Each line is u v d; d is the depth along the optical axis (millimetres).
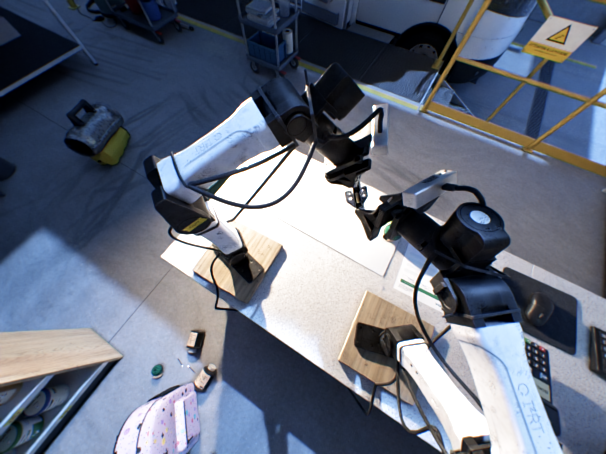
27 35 2506
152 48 2799
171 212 340
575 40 1486
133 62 2682
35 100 2406
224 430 1294
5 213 1855
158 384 1382
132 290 1609
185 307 1565
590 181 2015
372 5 2833
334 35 2941
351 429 1299
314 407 1340
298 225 824
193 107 2375
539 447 244
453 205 1907
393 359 639
